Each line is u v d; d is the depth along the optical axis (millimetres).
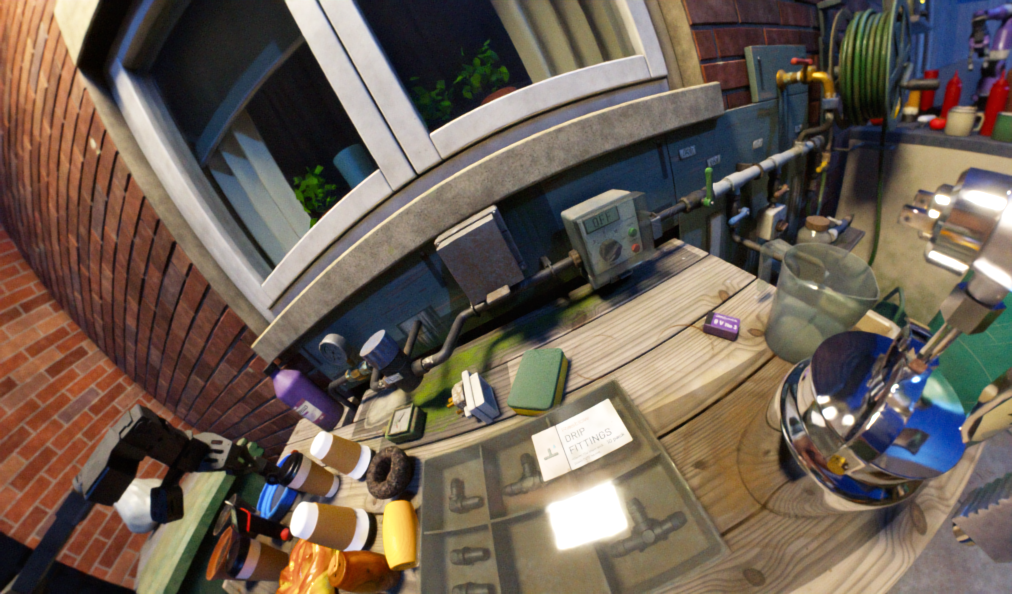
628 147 328
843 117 236
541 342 385
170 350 333
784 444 71
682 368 230
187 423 539
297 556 142
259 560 121
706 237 449
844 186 414
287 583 118
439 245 301
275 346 381
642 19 241
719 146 335
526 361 320
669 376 232
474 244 287
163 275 239
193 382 418
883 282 353
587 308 398
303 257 381
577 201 370
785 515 72
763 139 327
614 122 288
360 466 280
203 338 355
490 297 316
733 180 316
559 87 314
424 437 321
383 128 303
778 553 61
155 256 210
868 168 293
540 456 190
